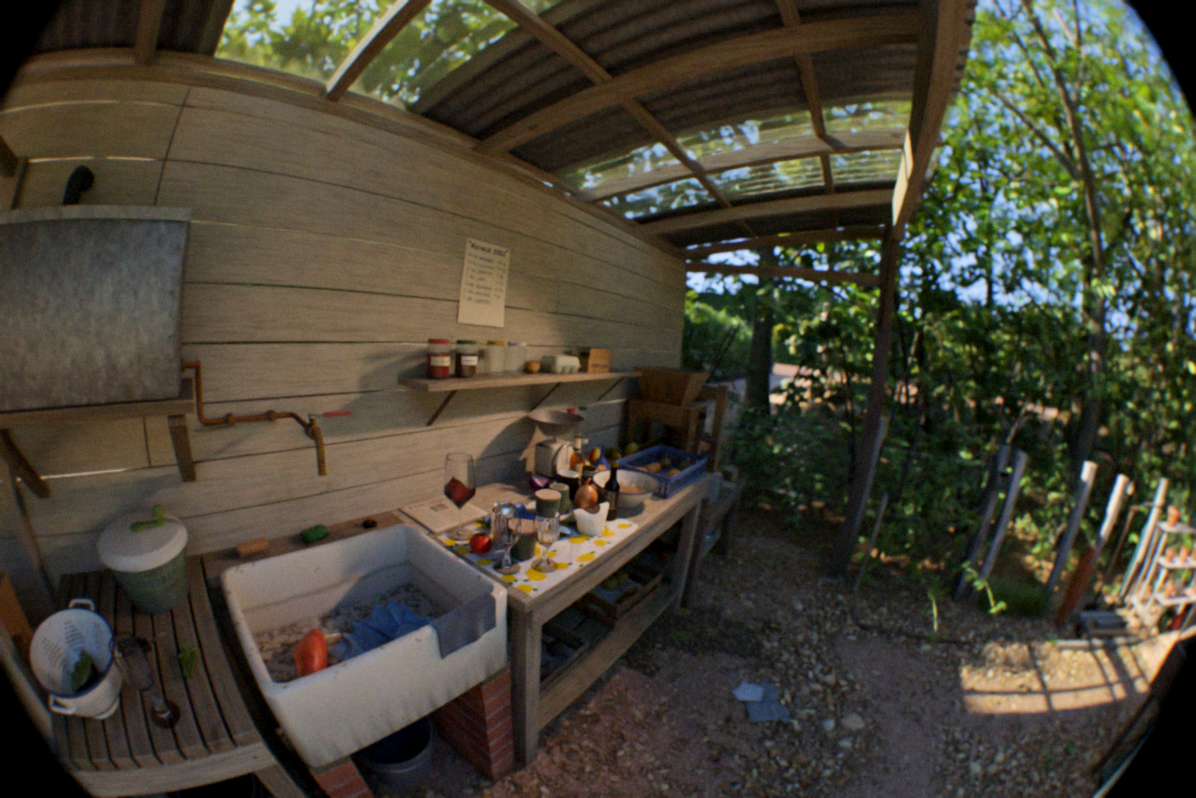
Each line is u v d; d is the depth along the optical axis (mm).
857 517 2300
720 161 1445
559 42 819
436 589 998
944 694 1040
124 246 328
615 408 2300
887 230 1792
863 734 1005
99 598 305
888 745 886
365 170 949
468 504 1317
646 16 762
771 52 740
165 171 476
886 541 1973
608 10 741
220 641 441
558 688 1224
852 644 1612
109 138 298
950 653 1321
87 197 300
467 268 1327
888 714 1058
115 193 371
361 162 931
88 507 374
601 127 1327
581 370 1802
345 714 482
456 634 711
